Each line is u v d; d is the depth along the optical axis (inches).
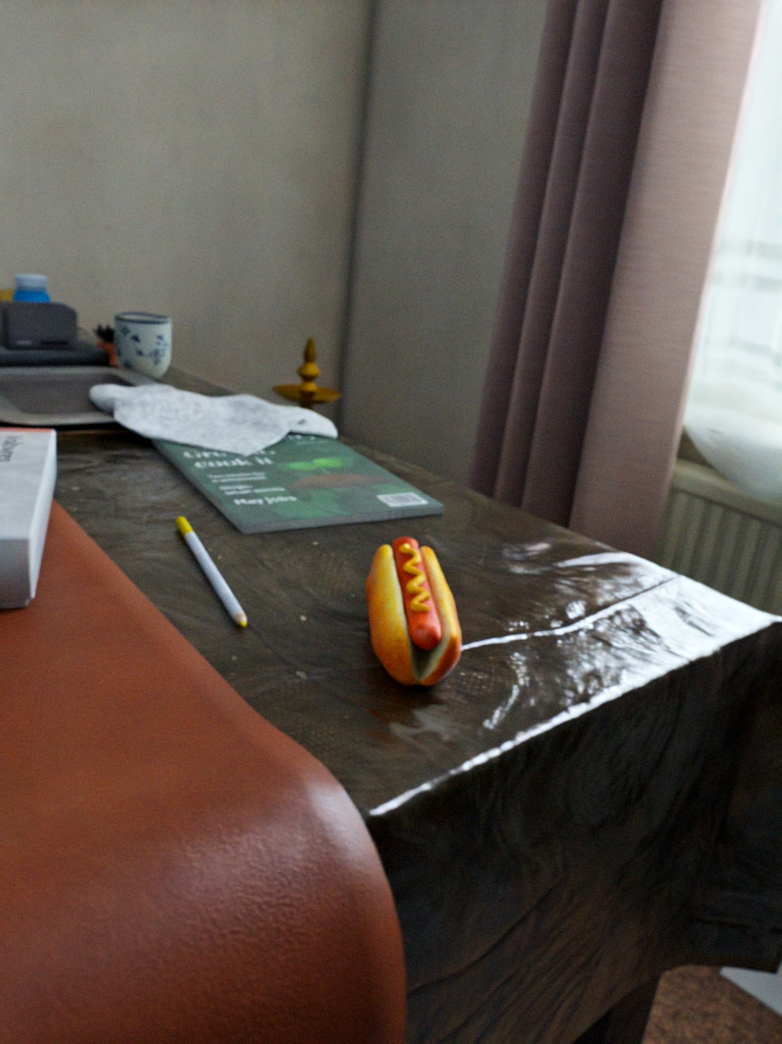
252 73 72.38
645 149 48.46
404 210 77.28
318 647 21.89
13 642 20.49
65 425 37.49
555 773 19.65
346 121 79.13
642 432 53.66
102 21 64.24
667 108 47.63
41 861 13.38
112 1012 11.95
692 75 47.08
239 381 81.39
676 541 56.69
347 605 24.37
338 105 78.12
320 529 29.84
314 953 13.90
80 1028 11.66
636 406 53.15
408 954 17.71
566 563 29.12
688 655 23.21
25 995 11.60
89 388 44.46
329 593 25.00
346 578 26.14
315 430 40.22
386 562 23.20
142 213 70.71
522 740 18.60
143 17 65.85
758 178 55.01
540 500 59.27
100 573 24.58
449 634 19.69
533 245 57.53
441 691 20.45
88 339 59.64
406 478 36.46
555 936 22.69
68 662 19.89
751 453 51.03
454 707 19.78
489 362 59.98
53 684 18.96
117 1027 11.91
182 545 27.23
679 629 24.96
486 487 63.68
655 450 54.02
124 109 67.22
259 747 17.15
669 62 46.90
